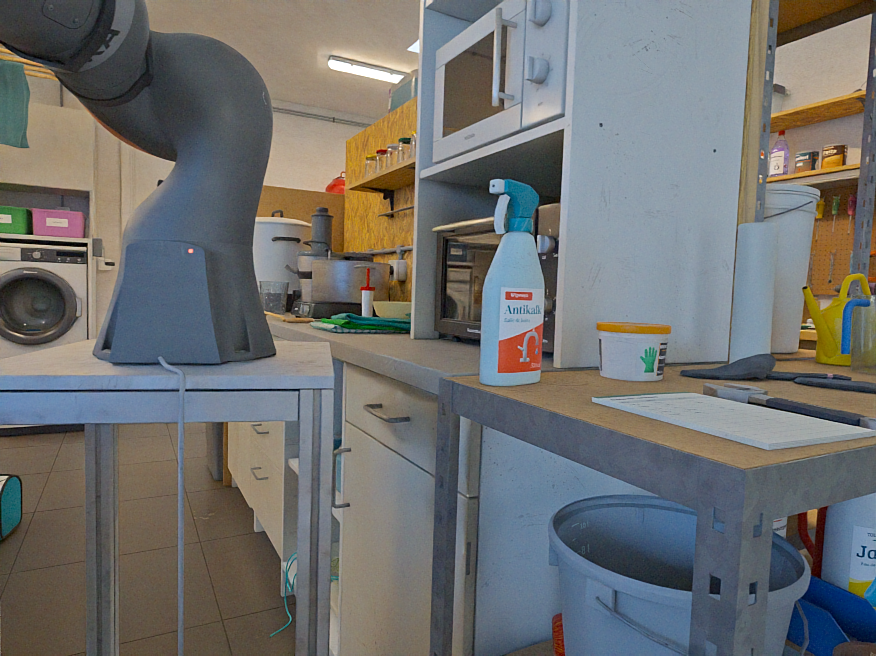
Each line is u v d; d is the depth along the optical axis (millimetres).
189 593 1900
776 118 3026
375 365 1069
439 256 1353
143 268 698
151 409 638
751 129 1104
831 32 3016
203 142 748
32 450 3419
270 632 1701
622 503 839
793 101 3189
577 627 660
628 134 956
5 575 1976
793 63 3189
